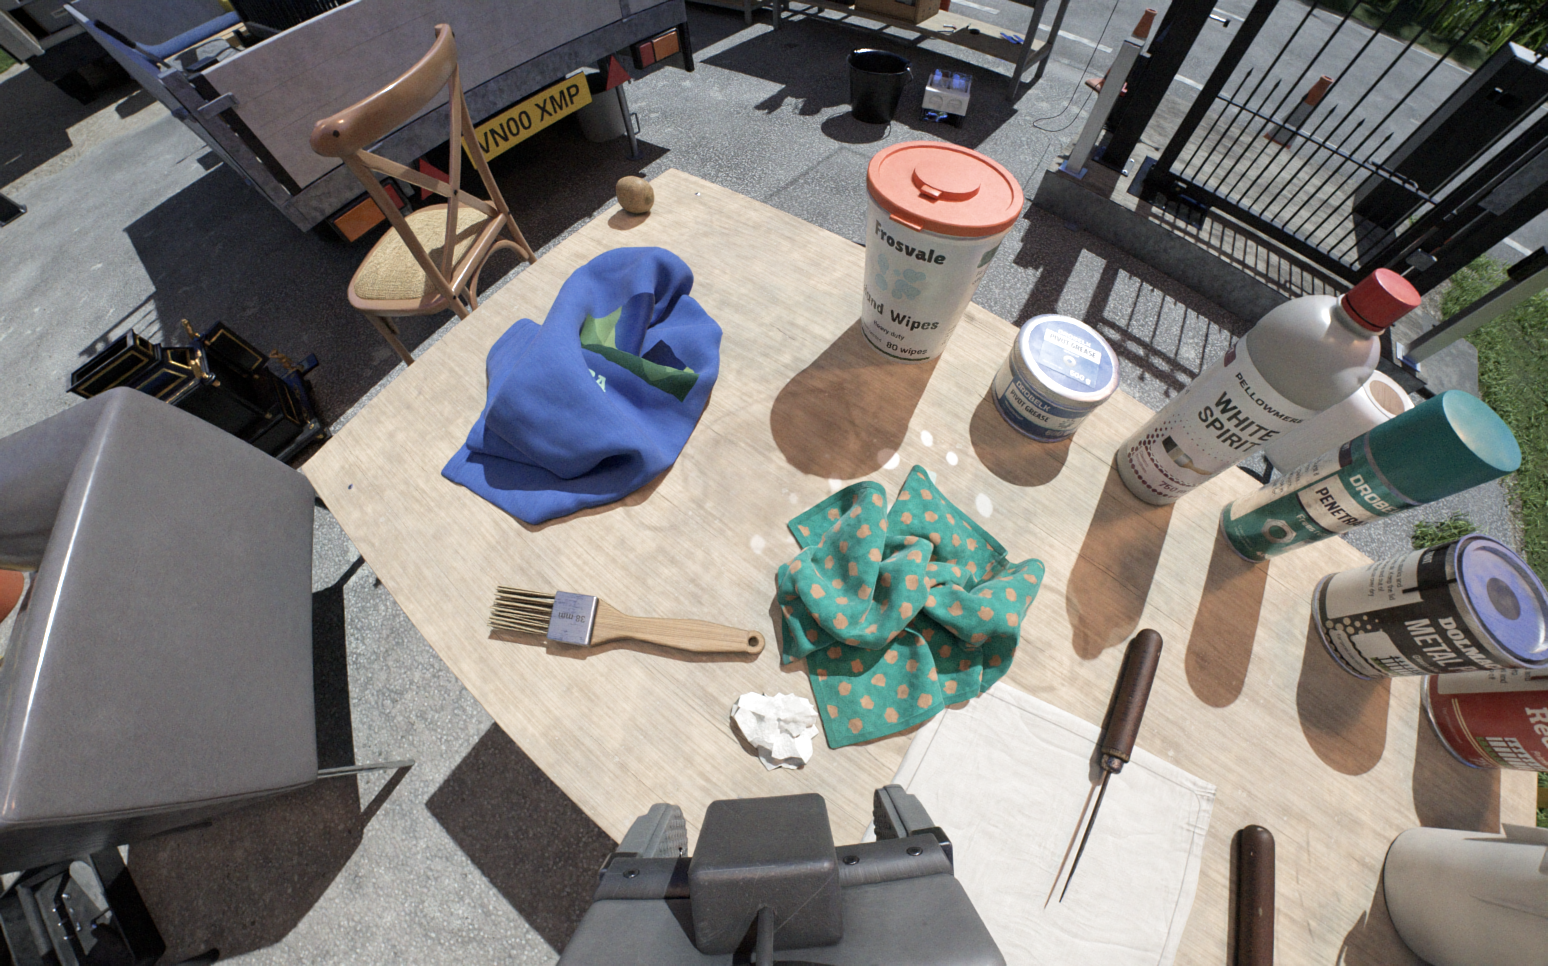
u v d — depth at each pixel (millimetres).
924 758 324
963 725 333
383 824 925
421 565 385
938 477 418
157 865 844
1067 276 1652
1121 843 292
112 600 496
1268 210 1659
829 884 87
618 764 324
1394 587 291
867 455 427
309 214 1052
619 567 386
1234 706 329
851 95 2039
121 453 560
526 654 356
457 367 476
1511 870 200
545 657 355
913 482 396
